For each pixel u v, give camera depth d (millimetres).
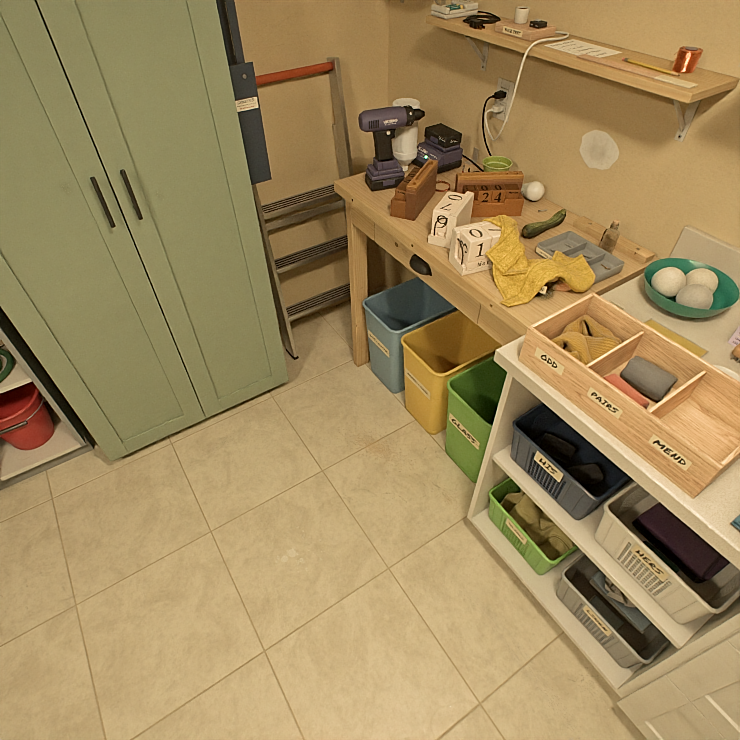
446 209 1332
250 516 1795
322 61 1821
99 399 1683
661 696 1123
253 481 1896
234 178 1464
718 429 914
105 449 1819
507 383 1171
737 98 1050
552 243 1369
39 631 1536
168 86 1235
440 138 1642
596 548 1200
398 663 1462
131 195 1294
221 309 1734
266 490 1868
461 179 1453
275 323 1902
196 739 1342
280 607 1576
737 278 1176
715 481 846
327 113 1955
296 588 1616
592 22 1239
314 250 2144
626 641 1385
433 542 1718
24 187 1198
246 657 1478
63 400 1869
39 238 1283
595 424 933
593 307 1068
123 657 1483
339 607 1573
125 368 1665
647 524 1185
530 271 1184
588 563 1516
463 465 1877
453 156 1678
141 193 1346
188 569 1664
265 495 1853
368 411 2127
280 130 1892
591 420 940
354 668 1455
